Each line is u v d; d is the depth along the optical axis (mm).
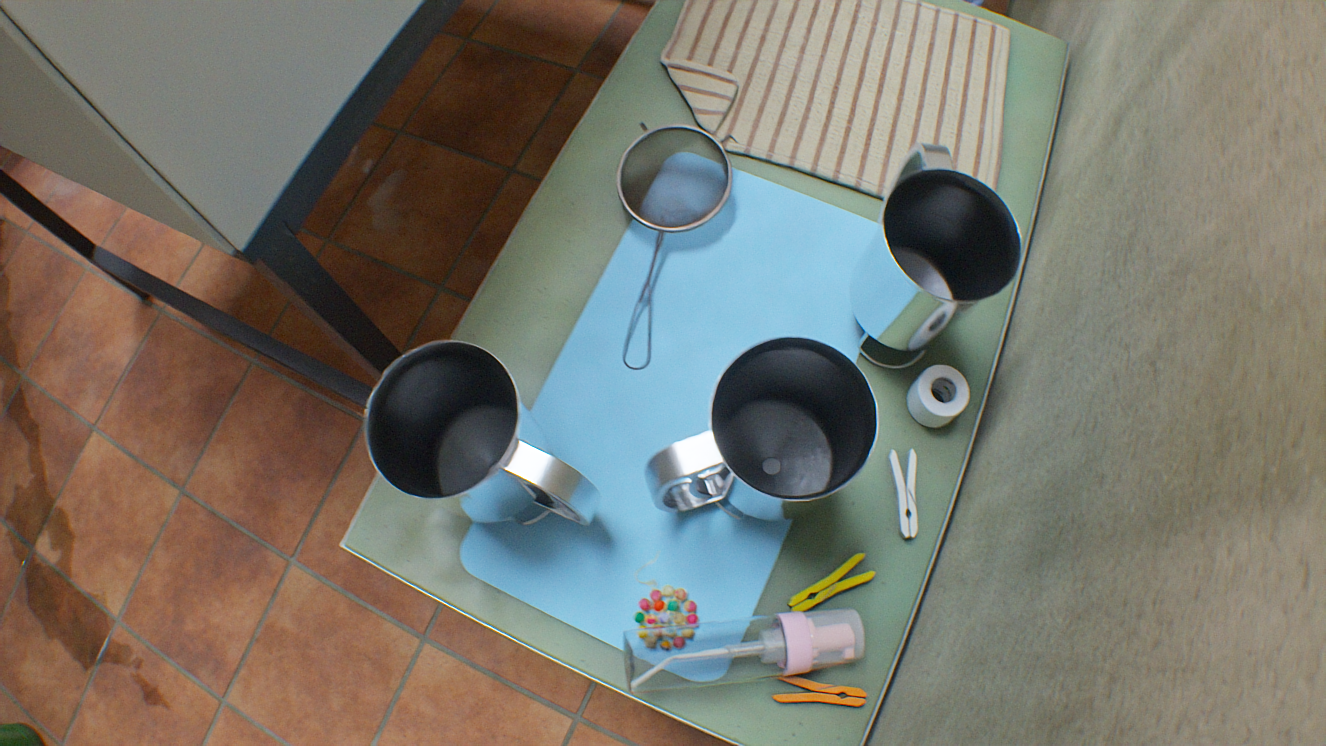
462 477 588
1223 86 349
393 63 573
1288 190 257
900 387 630
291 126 487
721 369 639
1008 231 513
